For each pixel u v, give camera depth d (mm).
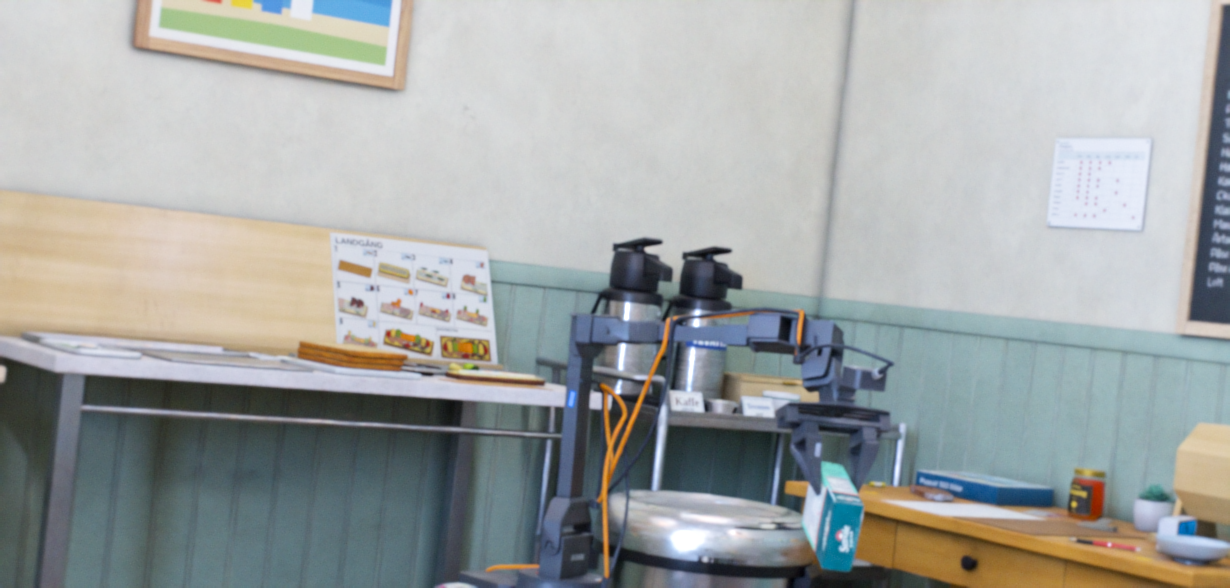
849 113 5532
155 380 4520
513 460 5046
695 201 5311
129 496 4502
